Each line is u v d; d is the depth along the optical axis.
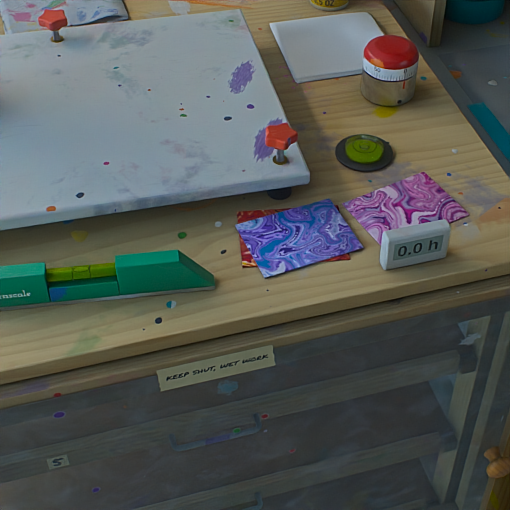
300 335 0.819
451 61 1.227
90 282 0.796
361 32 1.121
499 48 1.254
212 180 0.865
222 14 1.079
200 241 0.867
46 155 0.883
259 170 0.878
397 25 1.156
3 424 0.780
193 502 1.037
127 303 0.809
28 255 0.849
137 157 0.885
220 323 0.796
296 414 1.135
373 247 0.867
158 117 0.932
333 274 0.841
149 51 1.017
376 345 1.016
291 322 0.826
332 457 1.092
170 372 0.796
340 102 1.034
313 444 1.105
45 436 0.921
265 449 1.098
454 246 0.871
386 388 0.995
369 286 0.831
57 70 0.985
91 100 0.949
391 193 0.921
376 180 0.938
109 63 0.998
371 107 1.028
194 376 0.810
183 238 0.870
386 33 1.142
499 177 0.946
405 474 1.256
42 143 0.895
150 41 1.032
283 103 1.030
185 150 0.895
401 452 1.099
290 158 0.892
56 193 0.844
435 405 1.150
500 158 1.081
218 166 0.880
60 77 0.976
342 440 1.110
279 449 1.098
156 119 0.929
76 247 0.858
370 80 1.015
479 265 0.853
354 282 0.834
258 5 1.183
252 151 0.898
